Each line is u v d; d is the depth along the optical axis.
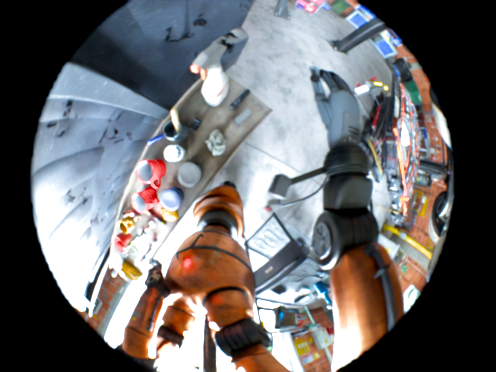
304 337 1.280
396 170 0.584
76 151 0.104
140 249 0.537
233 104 0.426
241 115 0.421
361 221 0.093
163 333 0.157
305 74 1.194
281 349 0.983
